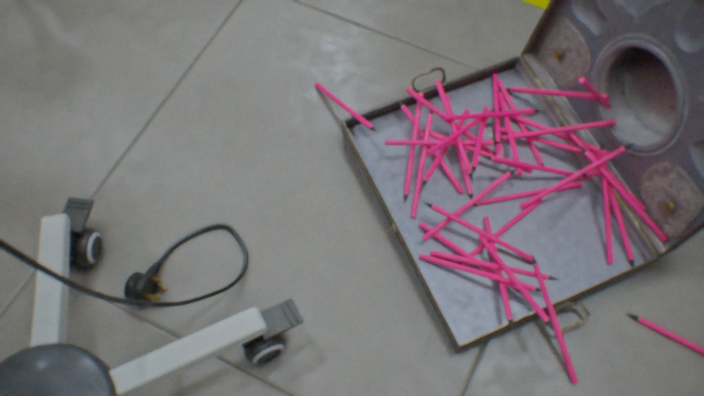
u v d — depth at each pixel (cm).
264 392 85.9
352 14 115.0
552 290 91.9
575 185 98.4
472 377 86.8
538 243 94.9
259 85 108.2
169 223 96.9
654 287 92.4
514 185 99.0
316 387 86.2
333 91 107.6
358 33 113.1
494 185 95.4
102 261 94.2
